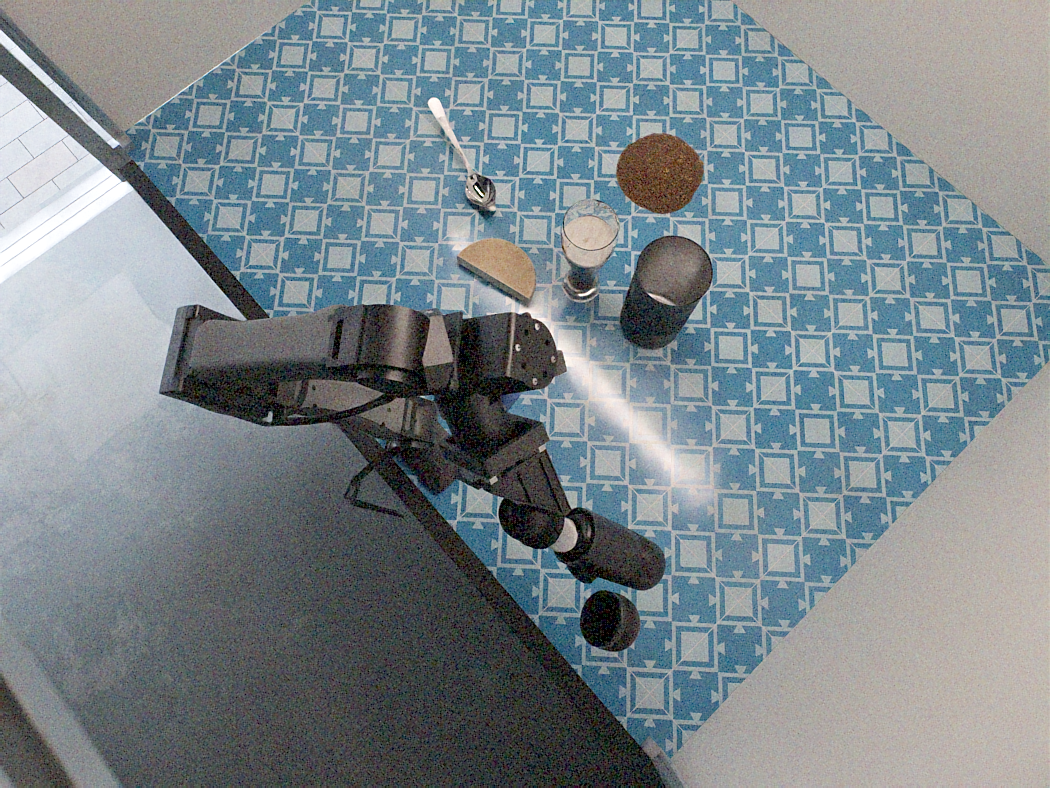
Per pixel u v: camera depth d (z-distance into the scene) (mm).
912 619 733
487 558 994
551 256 1112
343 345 538
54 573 1852
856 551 994
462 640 1803
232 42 1191
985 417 1042
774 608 975
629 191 1132
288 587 1839
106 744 1748
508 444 603
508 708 1762
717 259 1109
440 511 1011
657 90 1188
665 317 924
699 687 950
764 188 1140
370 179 1149
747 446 1033
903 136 1146
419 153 1160
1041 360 1064
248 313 1094
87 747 78
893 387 1054
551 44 1213
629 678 953
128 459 1928
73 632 1815
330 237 1123
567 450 1033
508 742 1742
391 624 1814
